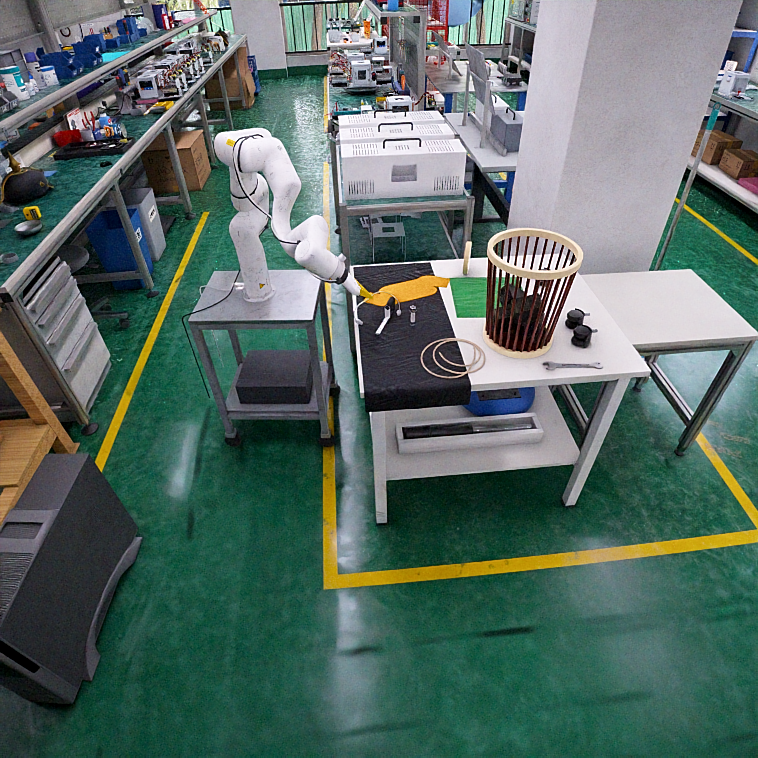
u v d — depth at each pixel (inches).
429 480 79.16
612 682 56.30
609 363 55.35
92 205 93.98
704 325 65.42
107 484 64.93
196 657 59.87
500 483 78.29
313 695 56.51
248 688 57.18
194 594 65.98
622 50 59.67
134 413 92.23
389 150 77.13
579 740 52.08
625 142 67.64
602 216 75.17
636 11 56.79
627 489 76.53
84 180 99.37
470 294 66.56
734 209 154.06
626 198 73.40
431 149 81.71
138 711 55.31
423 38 114.28
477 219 147.89
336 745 52.65
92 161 108.68
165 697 56.46
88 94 147.16
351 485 78.87
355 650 60.19
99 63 133.89
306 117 246.50
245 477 80.56
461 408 77.89
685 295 70.97
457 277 69.96
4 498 68.86
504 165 99.54
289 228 55.20
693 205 156.48
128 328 112.99
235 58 246.26
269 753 52.17
